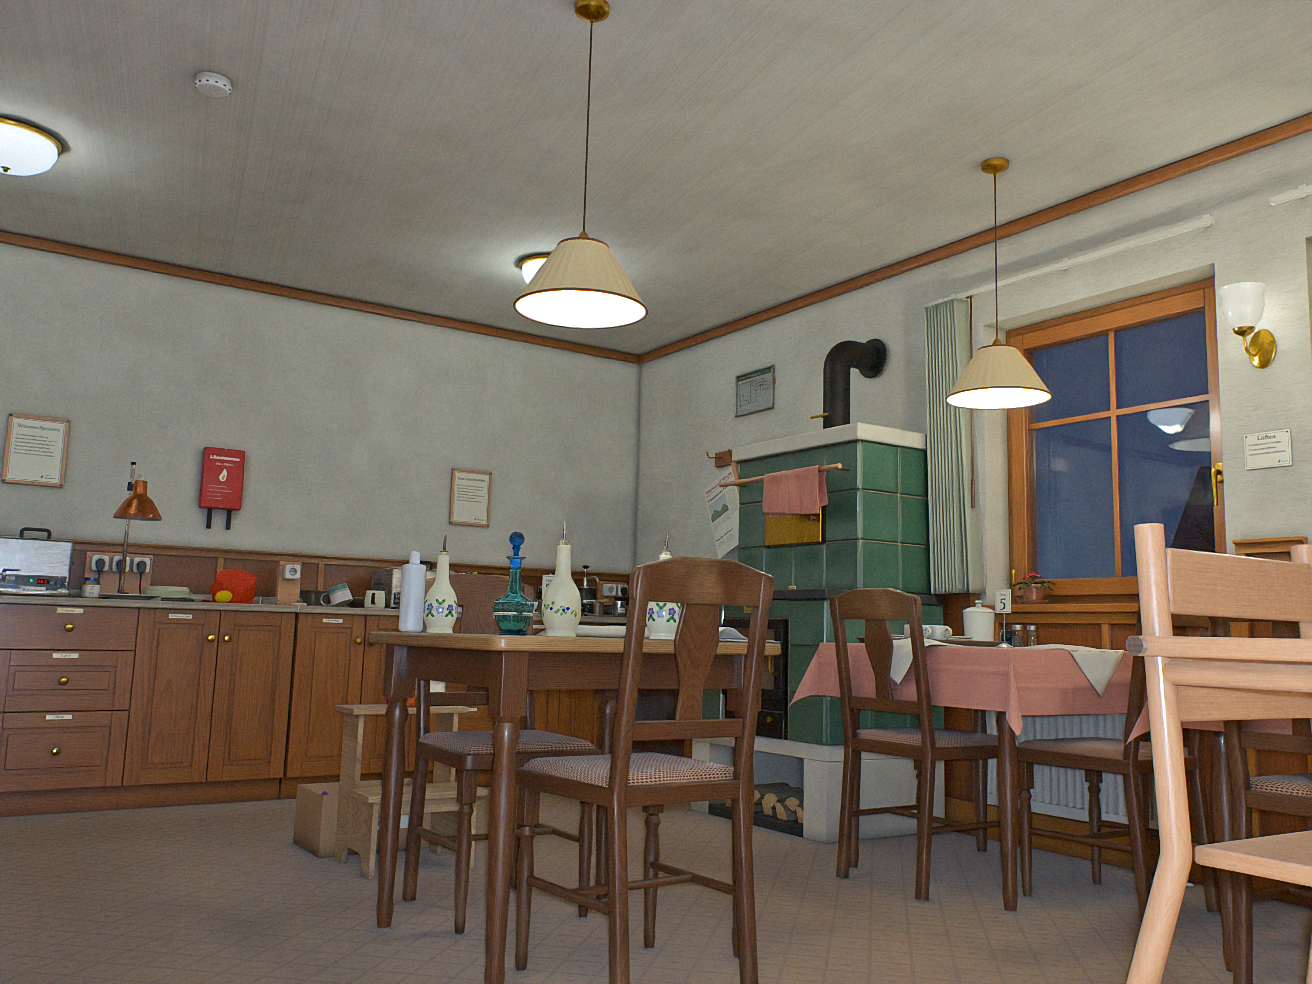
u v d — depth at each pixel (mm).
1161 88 3468
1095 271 4246
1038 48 3252
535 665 2418
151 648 4597
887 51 3287
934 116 3683
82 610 4468
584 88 3557
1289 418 3586
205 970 2457
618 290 2840
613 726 3248
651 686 2580
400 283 5612
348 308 5903
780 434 5725
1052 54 3283
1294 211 3642
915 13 3087
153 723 4575
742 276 5355
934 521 4630
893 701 3482
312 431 5748
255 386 5610
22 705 4323
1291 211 3650
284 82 3577
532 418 6479
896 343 5092
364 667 5084
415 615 2886
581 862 2990
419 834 3073
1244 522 3672
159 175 4351
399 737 2884
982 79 3436
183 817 4378
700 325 6216
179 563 5321
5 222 4921
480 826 4331
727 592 2416
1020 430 4604
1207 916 3217
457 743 2922
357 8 3139
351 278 5555
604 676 2513
